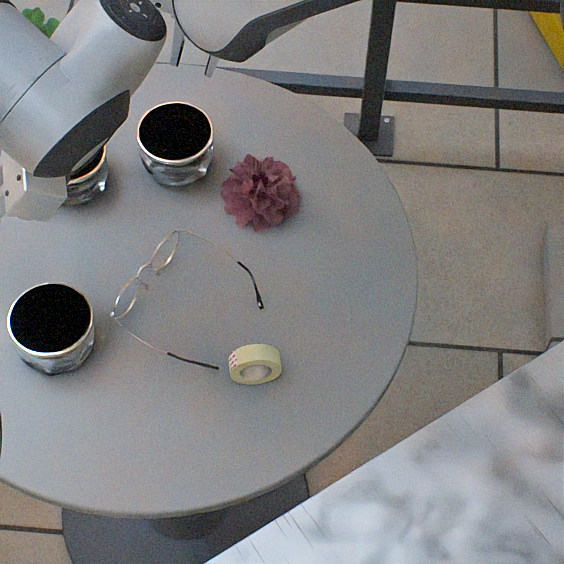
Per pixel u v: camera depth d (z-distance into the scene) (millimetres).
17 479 1281
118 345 1366
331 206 1470
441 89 2339
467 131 2484
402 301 1403
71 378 1343
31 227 1446
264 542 1210
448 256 2325
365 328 1384
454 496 1239
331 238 1446
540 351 2222
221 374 1349
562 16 772
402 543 1212
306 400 1335
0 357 1355
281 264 1426
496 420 1284
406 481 1247
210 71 1328
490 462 1259
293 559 1202
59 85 1014
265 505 2034
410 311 1396
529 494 1242
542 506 1235
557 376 1313
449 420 1283
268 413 1326
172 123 1460
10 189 1192
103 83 1034
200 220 1456
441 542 1214
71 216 1455
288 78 2345
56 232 1443
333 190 1483
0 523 2032
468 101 2341
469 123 2495
